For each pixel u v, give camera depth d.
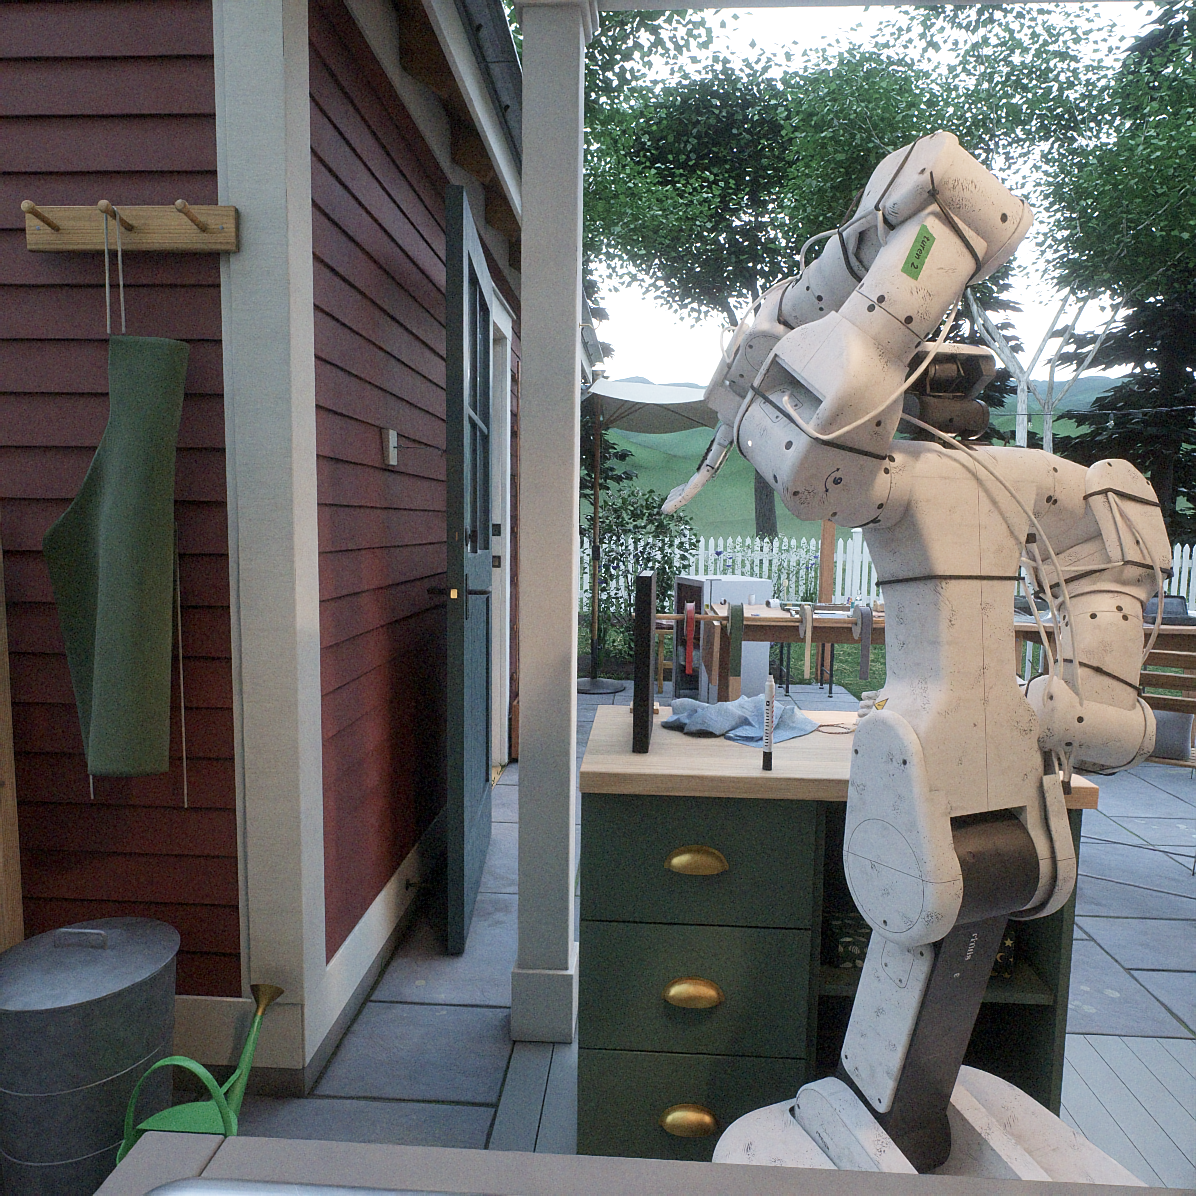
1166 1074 1.814
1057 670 0.996
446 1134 1.603
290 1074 1.701
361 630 1.998
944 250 0.770
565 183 1.713
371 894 2.119
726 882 1.330
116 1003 1.374
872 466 0.837
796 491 0.833
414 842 2.502
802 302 0.982
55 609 1.642
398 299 2.246
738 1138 1.094
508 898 2.611
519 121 2.592
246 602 1.597
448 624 2.163
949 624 0.922
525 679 1.820
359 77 1.925
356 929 1.986
